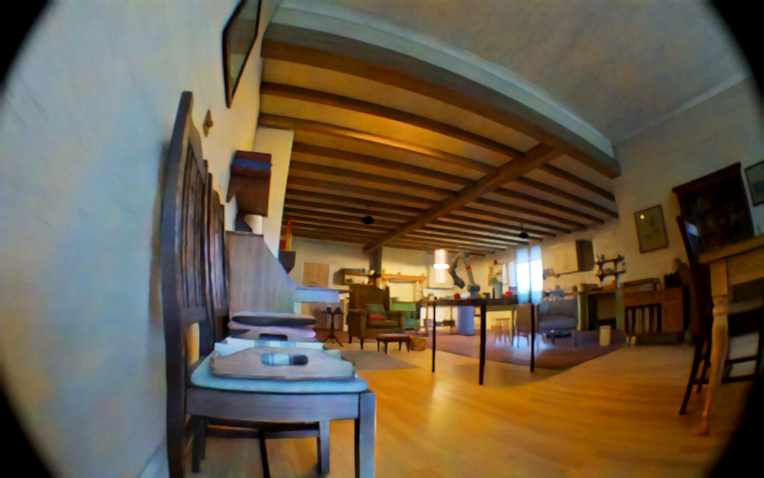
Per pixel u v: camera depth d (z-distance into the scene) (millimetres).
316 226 7141
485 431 1210
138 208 547
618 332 4364
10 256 141
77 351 286
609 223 5824
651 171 2898
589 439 881
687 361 1428
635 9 1383
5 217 128
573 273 6714
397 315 4826
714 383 495
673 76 1909
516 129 2771
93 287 362
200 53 707
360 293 5334
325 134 3214
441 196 5215
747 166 1387
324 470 840
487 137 3307
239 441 987
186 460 711
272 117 2947
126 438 387
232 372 495
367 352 4074
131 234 523
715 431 393
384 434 1240
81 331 309
